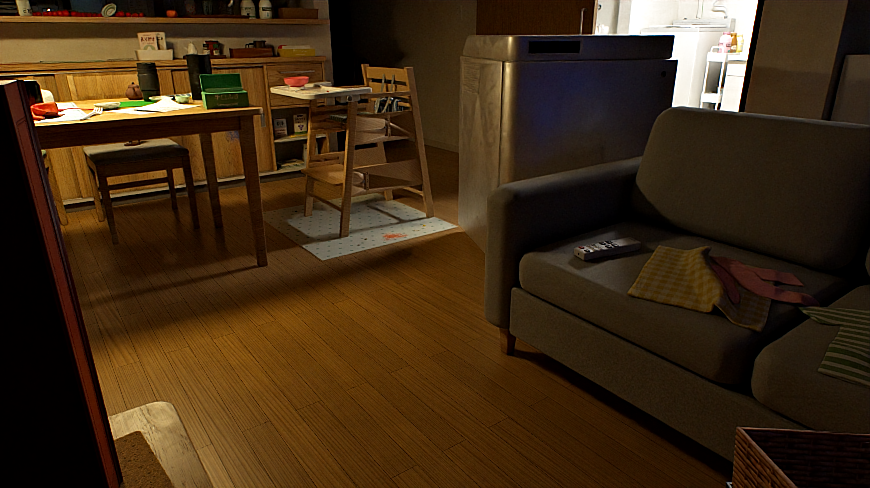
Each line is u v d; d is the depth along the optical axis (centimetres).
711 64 506.4
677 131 172.4
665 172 173.4
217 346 187.4
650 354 131.4
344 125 292.2
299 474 132.6
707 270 134.3
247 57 366.9
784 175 147.6
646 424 148.8
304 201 319.0
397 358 179.9
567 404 157.1
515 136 218.3
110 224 275.8
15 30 312.2
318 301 218.7
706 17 533.1
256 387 165.5
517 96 213.1
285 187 383.3
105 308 214.1
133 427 87.8
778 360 108.1
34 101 214.4
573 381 167.4
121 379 169.7
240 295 224.2
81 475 66.4
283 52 380.2
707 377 119.9
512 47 210.6
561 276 148.8
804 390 103.7
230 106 227.5
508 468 134.0
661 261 148.2
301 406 156.9
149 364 177.4
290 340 190.9
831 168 140.0
